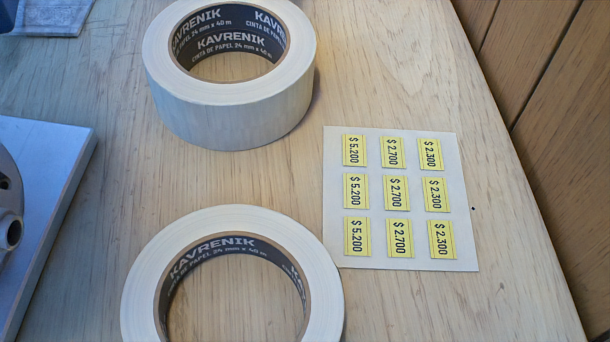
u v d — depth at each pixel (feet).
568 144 0.989
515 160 1.157
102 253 0.982
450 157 1.148
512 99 1.203
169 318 0.916
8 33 1.321
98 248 0.987
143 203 1.050
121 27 1.355
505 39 1.212
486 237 1.040
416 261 0.999
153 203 1.051
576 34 0.932
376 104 1.233
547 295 0.971
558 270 1.002
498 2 1.242
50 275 0.948
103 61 1.279
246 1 1.191
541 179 1.098
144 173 1.092
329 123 1.193
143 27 1.357
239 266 0.982
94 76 1.248
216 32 1.249
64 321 0.899
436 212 1.065
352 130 1.179
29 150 1.052
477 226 1.054
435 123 1.208
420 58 1.332
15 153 1.046
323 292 0.878
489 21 1.294
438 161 1.136
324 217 1.047
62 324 0.896
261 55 1.303
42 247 0.938
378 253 1.006
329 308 0.861
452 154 1.153
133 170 1.095
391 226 1.038
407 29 1.396
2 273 0.893
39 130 1.084
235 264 0.984
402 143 1.160
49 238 0.962
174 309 0.926
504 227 1.055
